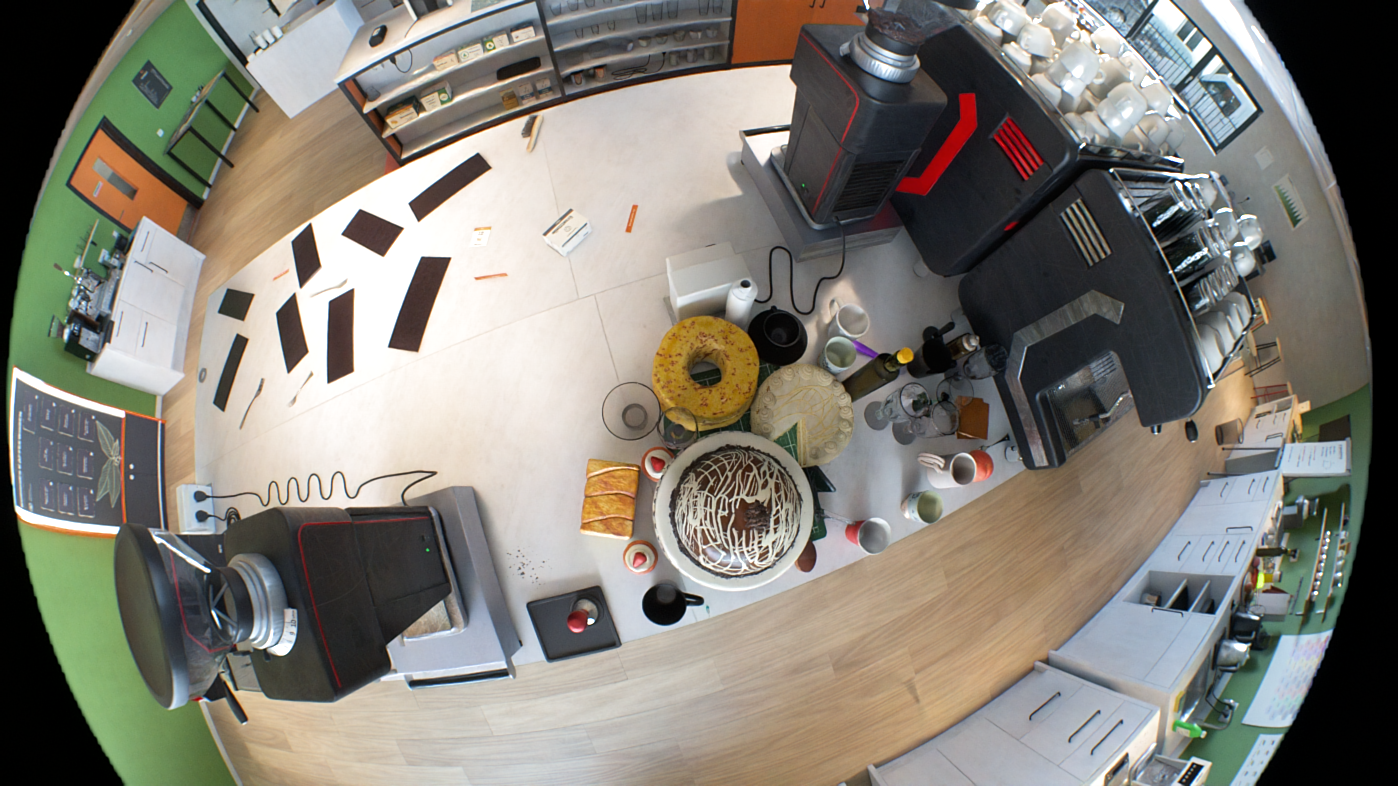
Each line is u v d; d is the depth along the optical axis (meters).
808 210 0.901
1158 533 1.684
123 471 1.165
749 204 1.056
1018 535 1.716
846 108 0.588
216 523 0.809
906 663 1.582
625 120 1.132
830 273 1.012
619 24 1.870
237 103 2.489
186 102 1.559
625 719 1.523
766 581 0.709
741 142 1.113
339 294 0.992
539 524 0.865
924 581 1.675
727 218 1.044
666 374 0.831
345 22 1.971
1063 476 1.785
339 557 0.438
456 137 2.136
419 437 0.902
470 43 1.604
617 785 1.432
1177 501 1.731
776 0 1.808
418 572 0.620
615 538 0.784
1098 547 1.684
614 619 0.822
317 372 0.936
